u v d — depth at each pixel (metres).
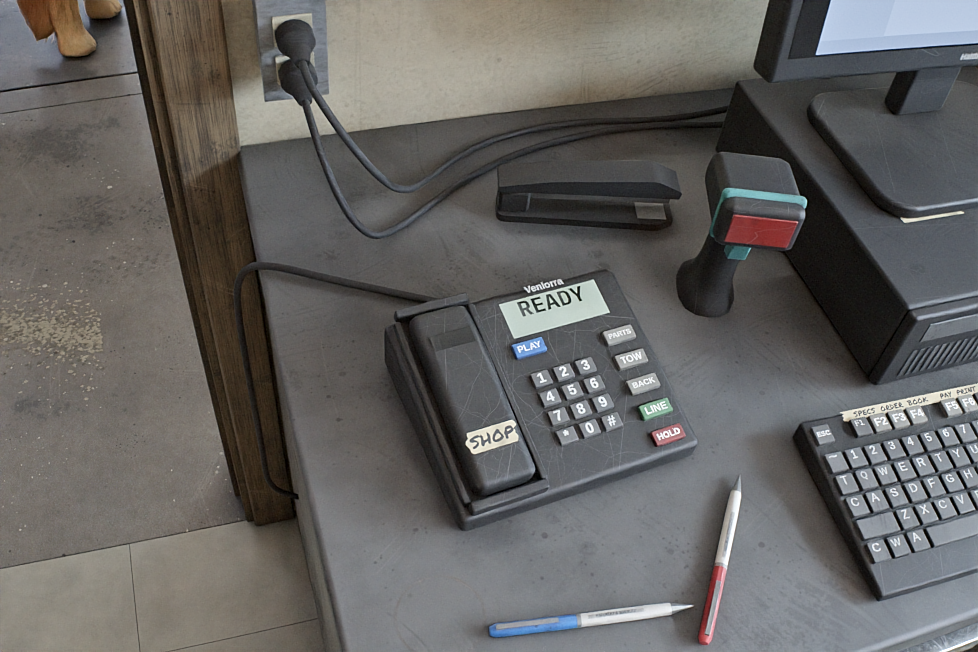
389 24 0.897
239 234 1.022
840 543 0.706
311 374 0.771
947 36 0.777
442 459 0.691
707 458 0.747
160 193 1.962
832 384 0.805
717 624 0.657
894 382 0.812
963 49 0.794
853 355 0.829
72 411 1.601
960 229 0.806
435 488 0.712
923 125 0.878
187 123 0.896
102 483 1.518
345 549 0.674
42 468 1.525
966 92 0.924
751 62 1.067
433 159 0.953
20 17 2.351
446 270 0.856
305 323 0.804
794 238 0.713
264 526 1.494
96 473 1.528
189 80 0.861
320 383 0.765
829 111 0.877
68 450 1.551
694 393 0.788
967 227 0.809
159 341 1.713
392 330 0.736
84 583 1.405
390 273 0.848
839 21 0.734
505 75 0.984
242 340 0.930
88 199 1.935
